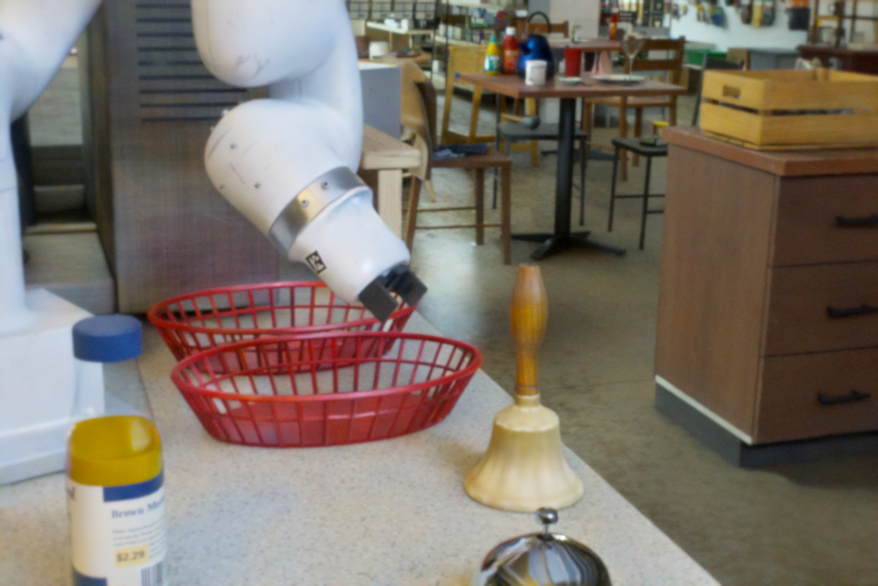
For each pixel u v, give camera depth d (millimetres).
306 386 1053
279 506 824
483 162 5136
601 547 774
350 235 848
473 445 932
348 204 857
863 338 3125
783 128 3004
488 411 1002
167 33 1147
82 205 1714
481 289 4885
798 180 2945
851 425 3185
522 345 822
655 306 4688
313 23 856
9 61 884
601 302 4730
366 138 1305
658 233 5939
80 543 648
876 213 3040
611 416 3553
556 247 5497
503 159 5170
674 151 3390
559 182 5508
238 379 1068
